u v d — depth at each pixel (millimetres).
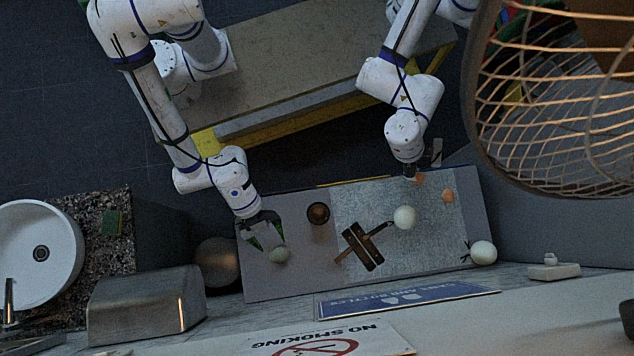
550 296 837
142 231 1819
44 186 2524
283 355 663
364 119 2599
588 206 1107
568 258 1228
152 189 2525
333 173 2546
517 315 720
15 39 2669
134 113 2598
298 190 1643
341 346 663
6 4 2705
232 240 2232
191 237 2482
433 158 1316
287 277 1570
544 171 1283
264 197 1616
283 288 1563
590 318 629
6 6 2703
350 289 1510
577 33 2266
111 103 2607
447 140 2581
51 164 2545
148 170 2543
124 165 2547
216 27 2688
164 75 1545
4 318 1419
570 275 1001
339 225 1598
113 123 2588
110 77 2634
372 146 2573
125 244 1684
